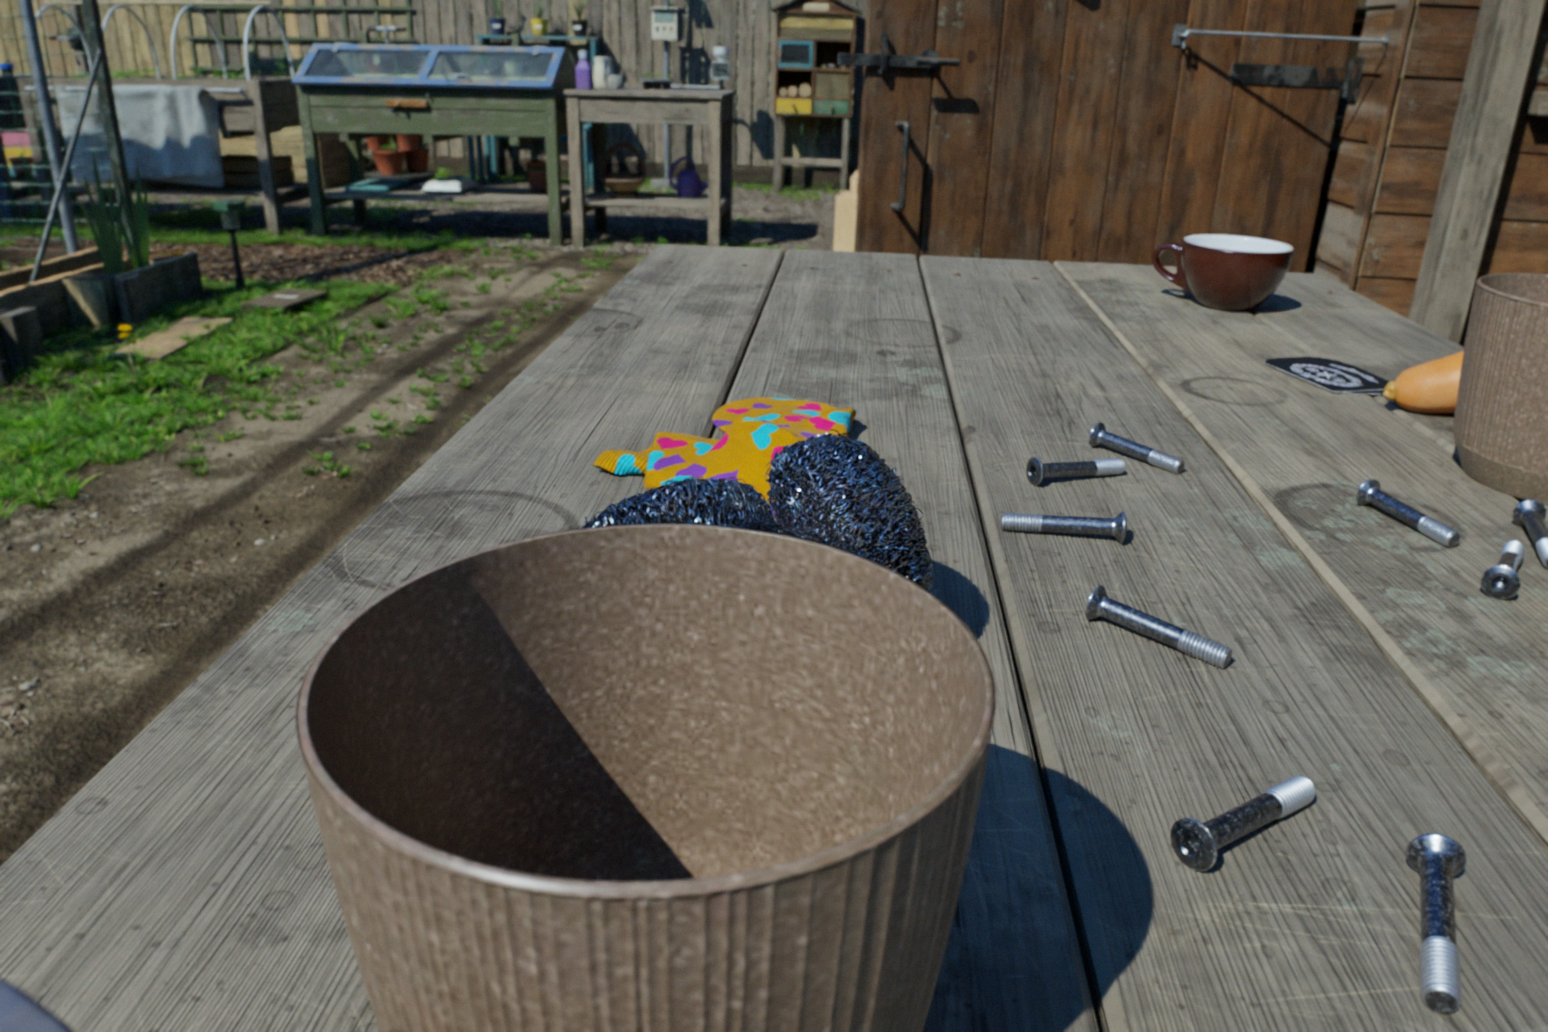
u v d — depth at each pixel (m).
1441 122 2.254
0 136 5.878
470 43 8.309
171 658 1.913
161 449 2.845
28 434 2.791
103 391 3.250
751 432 0.557
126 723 1.730
